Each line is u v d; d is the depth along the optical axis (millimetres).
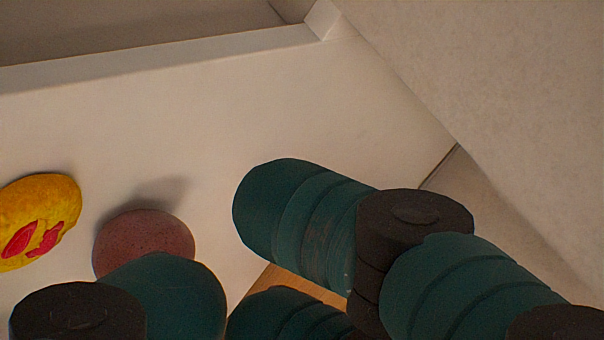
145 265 289
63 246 717
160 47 635
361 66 797
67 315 264
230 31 704
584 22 605
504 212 1081
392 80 856
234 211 270
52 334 258
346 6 702
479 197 1096
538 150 637
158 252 305
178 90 652
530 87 633
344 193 257
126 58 612
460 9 651
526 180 646
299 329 275
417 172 1088
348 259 250
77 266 754
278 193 261
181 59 637
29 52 595
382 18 686
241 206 266
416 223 245
